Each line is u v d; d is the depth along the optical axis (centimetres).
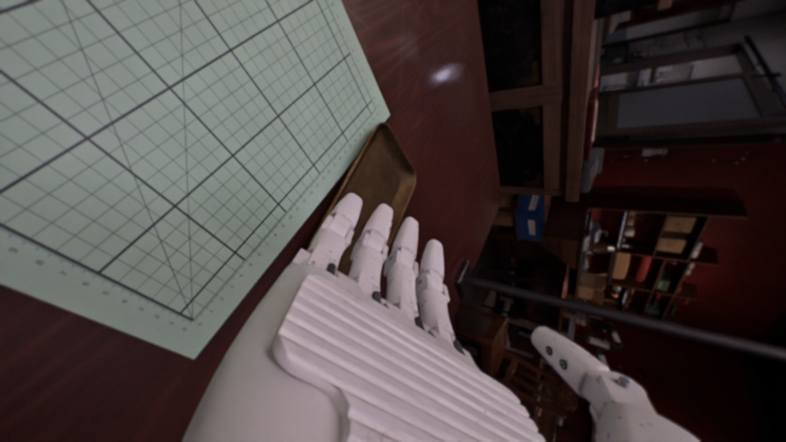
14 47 12.1
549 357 11.4
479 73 56.0
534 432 6.8
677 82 282.7
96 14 13.9
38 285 13.3
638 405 8.4
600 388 9.4
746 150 215.4
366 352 5.3
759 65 269.2
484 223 68.7
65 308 14.1
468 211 59.0
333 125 26.8
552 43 71.8
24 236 12.8
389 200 35.2
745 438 306.7
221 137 19.1
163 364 17.9
